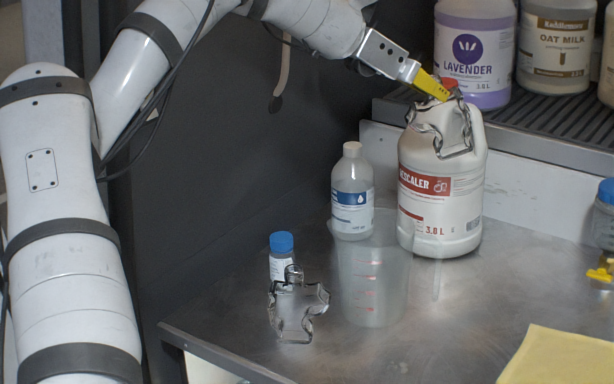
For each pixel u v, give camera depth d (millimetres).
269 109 1359
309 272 1348
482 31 1409
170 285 1299
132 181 1136
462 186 1308
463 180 1304
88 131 666
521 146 1417
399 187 1370
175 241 1274
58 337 533
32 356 530
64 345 527
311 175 1566
